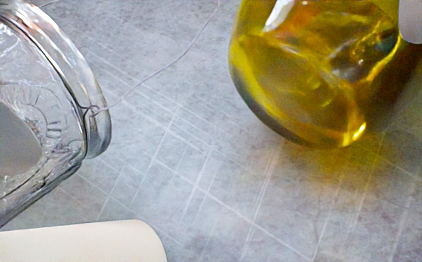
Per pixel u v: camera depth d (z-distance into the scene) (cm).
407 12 43.0
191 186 50.6
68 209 50.1
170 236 48.8
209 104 53.8
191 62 55.8
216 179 50.8
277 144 52.0
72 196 50.6
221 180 50.7
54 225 49.6
